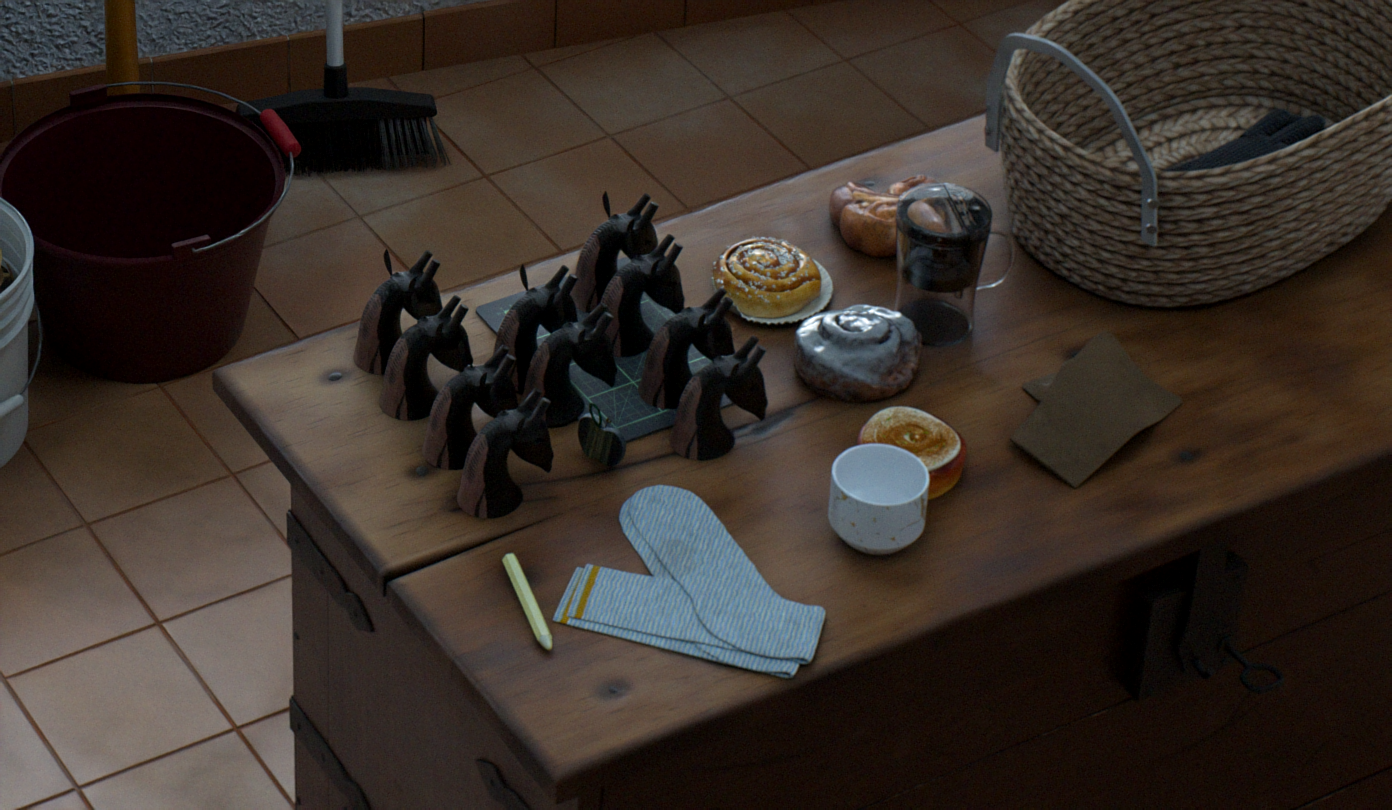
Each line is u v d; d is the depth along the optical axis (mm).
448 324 3416
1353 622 3547
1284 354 3485
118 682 4280
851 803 3316
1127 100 3777
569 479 3356
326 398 3463
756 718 3117
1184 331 3518
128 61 4970
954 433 3341
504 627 3192
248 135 4821
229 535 4492
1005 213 3683
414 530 3302
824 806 3299
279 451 3405
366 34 5276
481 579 3245
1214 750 3542
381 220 5031
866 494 3306
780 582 3233
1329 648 3549
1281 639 3504
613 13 5371
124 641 4338
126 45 4956
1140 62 3773
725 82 5294
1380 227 3650
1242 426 3397
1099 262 3530
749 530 3292
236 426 4667
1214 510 3299
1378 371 3460
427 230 5009
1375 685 3618
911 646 3170
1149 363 3478
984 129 3806
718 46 5373
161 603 4392
